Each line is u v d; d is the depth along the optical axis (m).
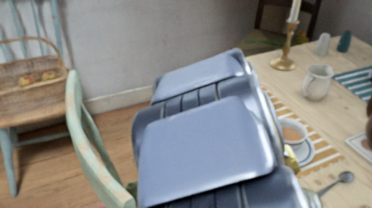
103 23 1.853
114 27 1.893
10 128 1.818
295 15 1.085
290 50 1.290
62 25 1.768
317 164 0.837
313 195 0.677
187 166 0.121
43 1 1.663
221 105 0.136
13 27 1.675
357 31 1.850
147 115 0.153
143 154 0.135
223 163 0.116
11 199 1.651
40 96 1.549
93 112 2.146
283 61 1.185
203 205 0.110
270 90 1.084
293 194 0.100
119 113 2.174
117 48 1.975
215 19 2.140
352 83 1.116
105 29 1.878
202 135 0.129
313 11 1.938
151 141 0.137
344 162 0.845
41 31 1.742
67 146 1.937
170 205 0.117
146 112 0.155
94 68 1.989
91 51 1.919
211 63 0.187
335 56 1.258
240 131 0.123
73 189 1.702
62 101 1.520
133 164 1.837
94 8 1.785
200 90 0.155
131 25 1.927
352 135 0.923
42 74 1.636
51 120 2.053
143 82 2.192
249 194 0.106
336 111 1.004
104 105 2.149
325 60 1.235
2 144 1.513
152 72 2.176
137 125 0.150
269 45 1.979
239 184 0.116
